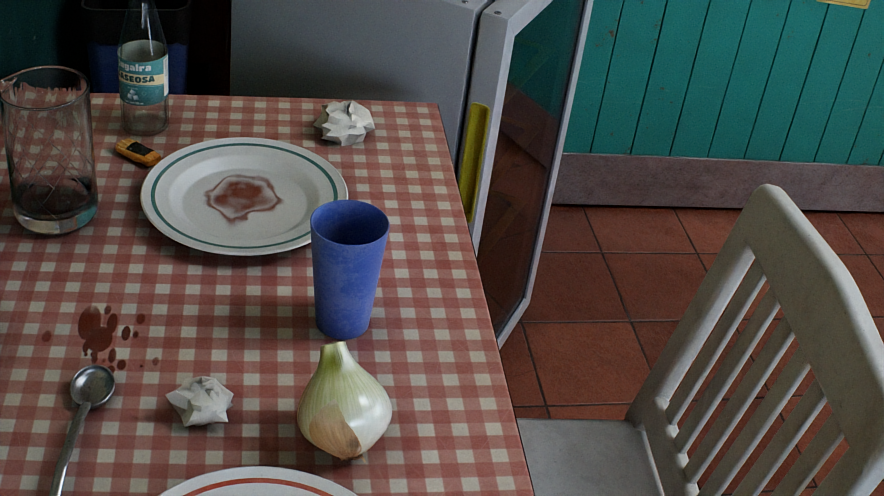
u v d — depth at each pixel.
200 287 1.010
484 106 1.456
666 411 1.309
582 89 2.389
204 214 1.103
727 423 1.161
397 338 0.986
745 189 2.628
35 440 0.820
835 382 0.966
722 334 1.215
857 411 0.923
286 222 1.109
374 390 0.830
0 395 0.855
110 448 0.826
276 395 0.904
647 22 2.306
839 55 2.428
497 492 0.844
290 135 1.265
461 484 0.847
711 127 2.504
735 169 2.584
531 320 2.207
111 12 2.213
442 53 1.444
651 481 1.296
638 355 2.154
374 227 0.958
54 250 1.027
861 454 0.903
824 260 1.031
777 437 1.057
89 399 0.865
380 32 1.469
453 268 1.086
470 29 1.406
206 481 0.790
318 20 1.503
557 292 2.297
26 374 0.880
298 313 0.997
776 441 1.057
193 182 1.148
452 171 1.242
